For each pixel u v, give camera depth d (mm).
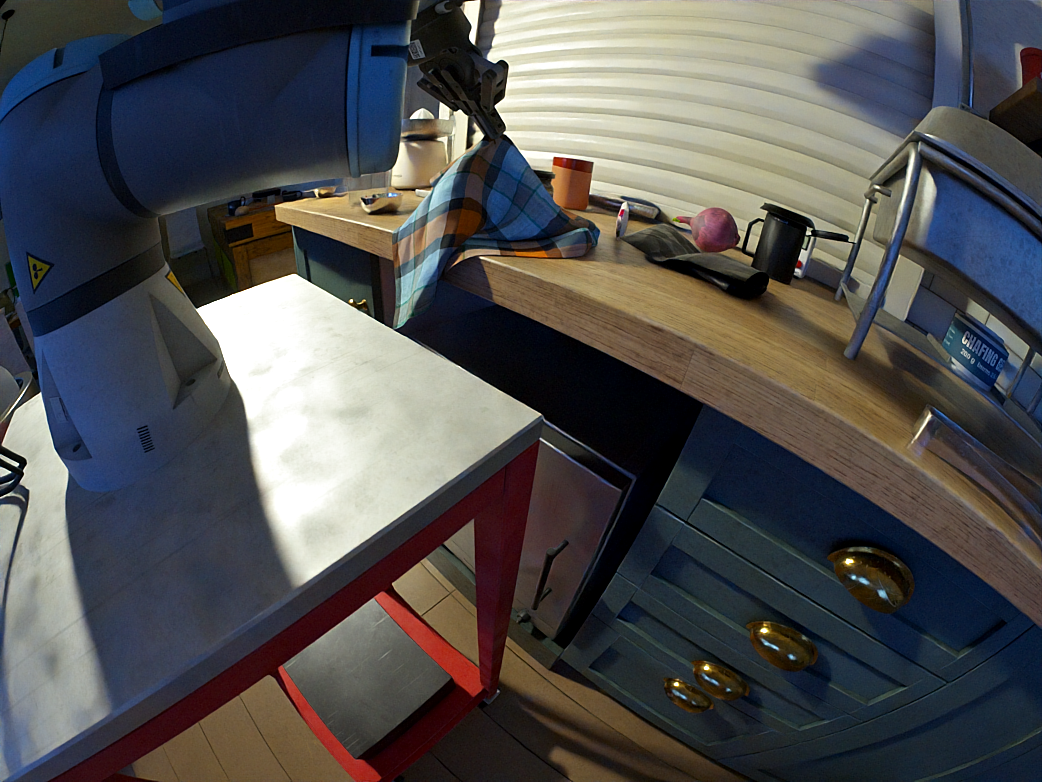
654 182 655
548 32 627
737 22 383
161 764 293
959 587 141
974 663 112
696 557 336
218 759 395
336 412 170
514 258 319
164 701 55
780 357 218
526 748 615
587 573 521
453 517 161
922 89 217
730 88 468
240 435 148
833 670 255
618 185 716
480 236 363
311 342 223
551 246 339
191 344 142
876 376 227
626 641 489
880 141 330
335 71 77
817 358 230
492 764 576
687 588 371
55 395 77
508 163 350
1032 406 191
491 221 385
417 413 176
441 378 202
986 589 114
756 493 274
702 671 377
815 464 188
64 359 74
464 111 312
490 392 196
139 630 64
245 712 530
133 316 101
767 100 435
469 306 760
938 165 115
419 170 763
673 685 439
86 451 91
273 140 88
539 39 655
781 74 394
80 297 74
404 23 76
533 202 346
